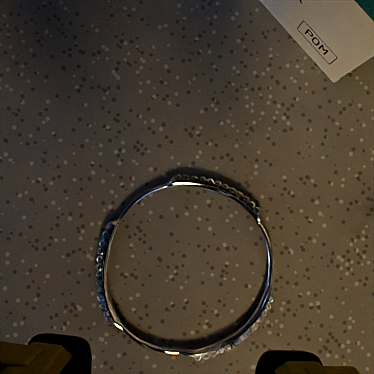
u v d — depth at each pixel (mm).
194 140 189
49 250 184
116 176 187
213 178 189
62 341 94
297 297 189
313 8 165
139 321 185
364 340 189
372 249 191
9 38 187
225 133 190
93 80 188
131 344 184
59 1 189
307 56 193
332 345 189
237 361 186
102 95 188
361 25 150
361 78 194
